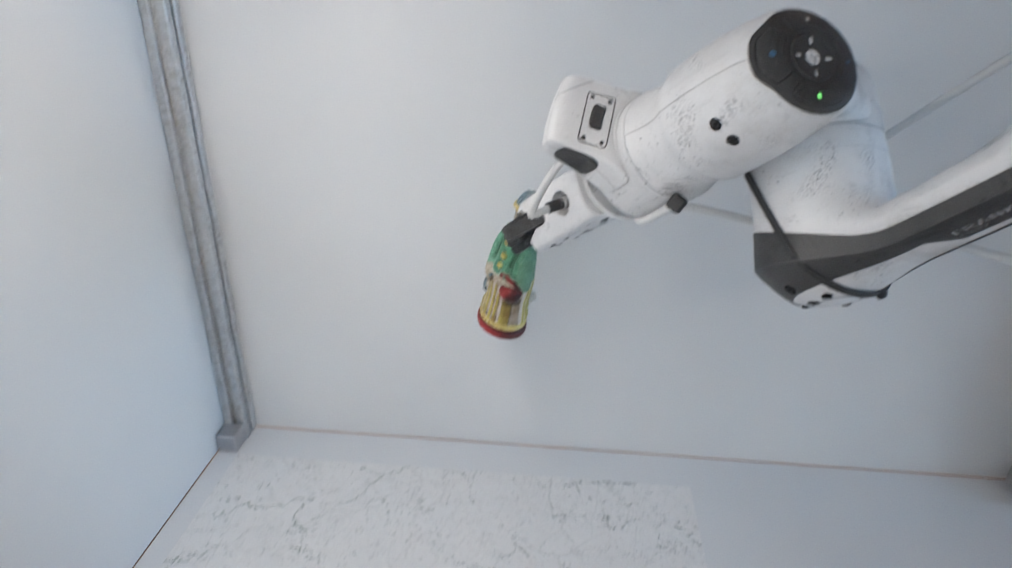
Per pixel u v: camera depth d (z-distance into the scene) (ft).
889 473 3.040
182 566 2.497
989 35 2.251
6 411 1.875
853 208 1.433
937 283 2.647
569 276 2.763
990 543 2.684
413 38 2.406
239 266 2.869
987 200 1.201
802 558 2.596
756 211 1.612
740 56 1.308
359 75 2.478
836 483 2.974
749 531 2.713
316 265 2.836
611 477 2.977
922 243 1.334
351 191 2.679
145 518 2.552
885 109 2.380
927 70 2.314
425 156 2.591
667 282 2.739
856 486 2.960
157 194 2.514
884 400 2.897
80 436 2.175
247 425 3.144
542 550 2.601
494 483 2.924
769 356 2.849
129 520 2.455
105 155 2.219
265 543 2.602
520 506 2.806
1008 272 2.604
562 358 2.937
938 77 2.321
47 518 2.051
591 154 1.621
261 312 2.960
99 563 2.303
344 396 3.123
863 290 1.497
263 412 3.203
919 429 2.947
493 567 2.523
